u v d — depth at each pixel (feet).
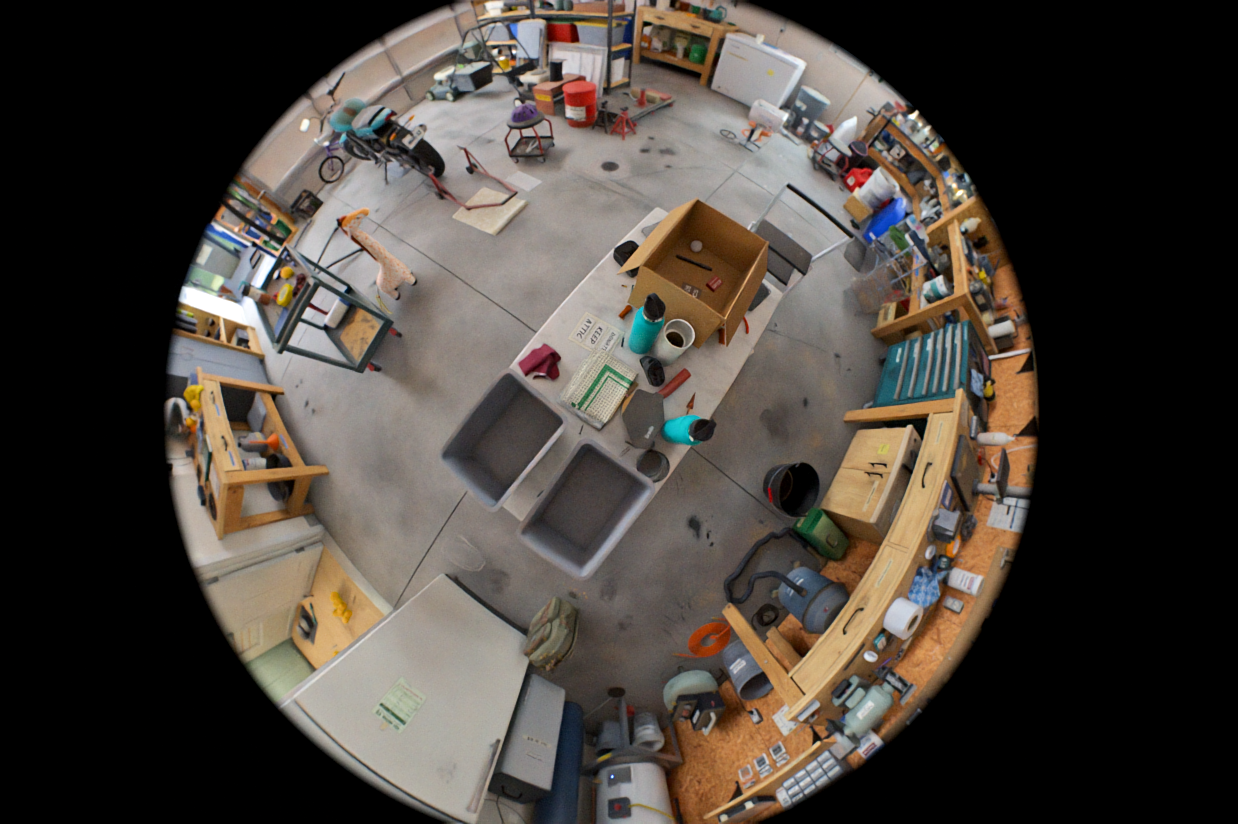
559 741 3.207
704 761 2.770
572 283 5.231
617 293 2.678
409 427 4.996
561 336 2.640
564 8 2.810
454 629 3.406
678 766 2.985
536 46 4.250
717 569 4.746
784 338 5.139
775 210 5.467
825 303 5.229
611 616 4.672
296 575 3.863
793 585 3.798
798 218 5.461
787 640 3.980
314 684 1.087
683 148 5.657
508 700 2.691
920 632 1.688
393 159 4.529
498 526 4.836
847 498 3.962
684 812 1.771
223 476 2.022
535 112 4.215
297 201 5.018
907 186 4.188
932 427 2.531
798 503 4.448
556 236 5.340
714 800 1.764
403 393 5.057
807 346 5.128
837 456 4.918
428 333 5.164
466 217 5.407
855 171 4.971
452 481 4.906
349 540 4.760
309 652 4.296
